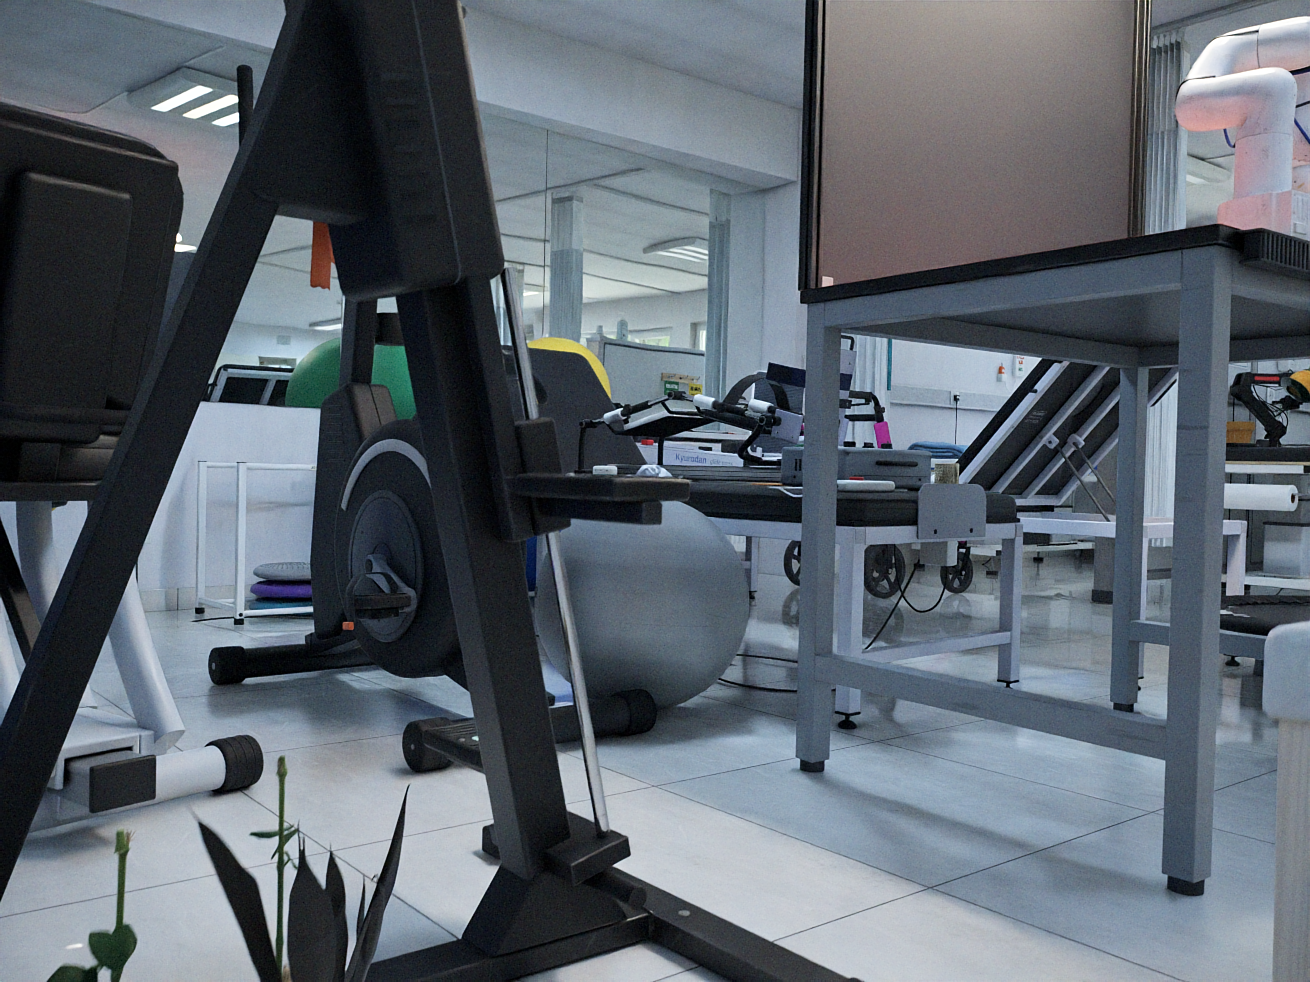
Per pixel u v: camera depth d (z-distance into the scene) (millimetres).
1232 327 2338
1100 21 2698
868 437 6011
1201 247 1537
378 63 1060
